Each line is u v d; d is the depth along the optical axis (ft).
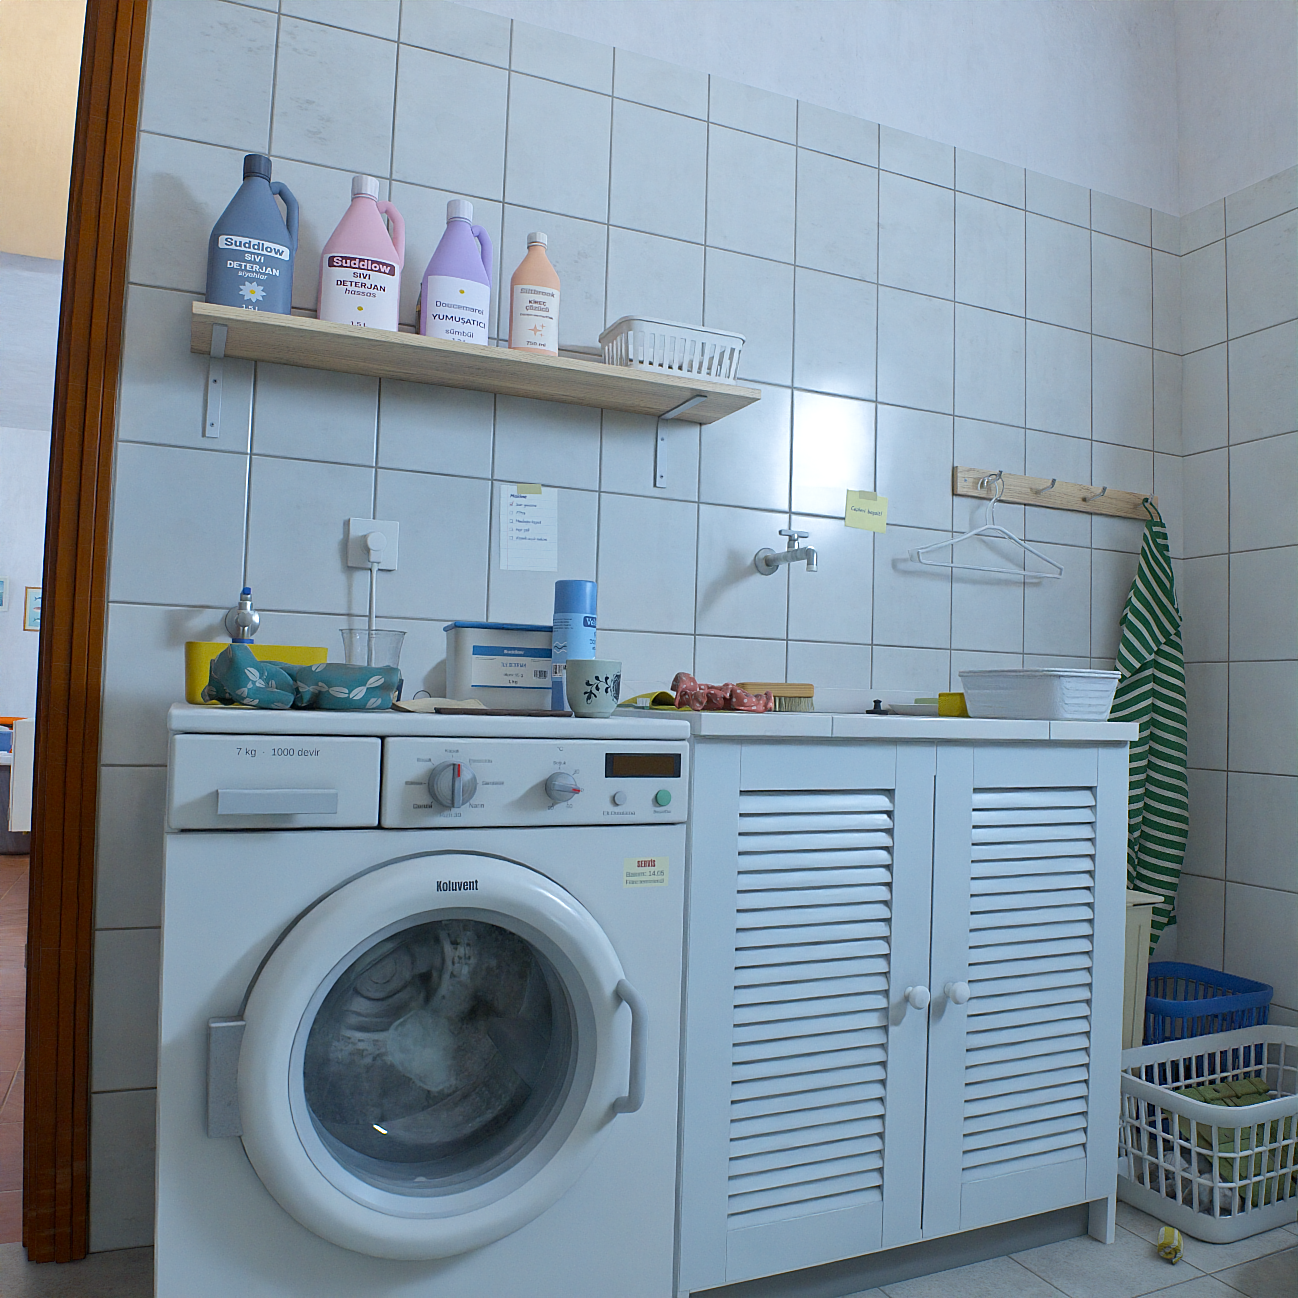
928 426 7.457
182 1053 3.622
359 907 3.732
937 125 7.568
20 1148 6.420
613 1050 4.091
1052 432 7.920
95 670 5.290
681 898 4.393
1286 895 7.495
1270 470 7.754
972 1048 5.369
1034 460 7.841
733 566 6.811
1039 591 7.828
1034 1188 5.468
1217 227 8.221
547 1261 4.124
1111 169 8.256
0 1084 7.449
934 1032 5.227
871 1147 5.077
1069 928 5.619
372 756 3.890
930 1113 5.208
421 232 6.057
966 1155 5.326
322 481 5.809
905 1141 5.145
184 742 3.635
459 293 5.687
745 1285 4.929
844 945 5.060
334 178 5.866
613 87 6.557
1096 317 8.138
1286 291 7.665
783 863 4.917
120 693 5.381
